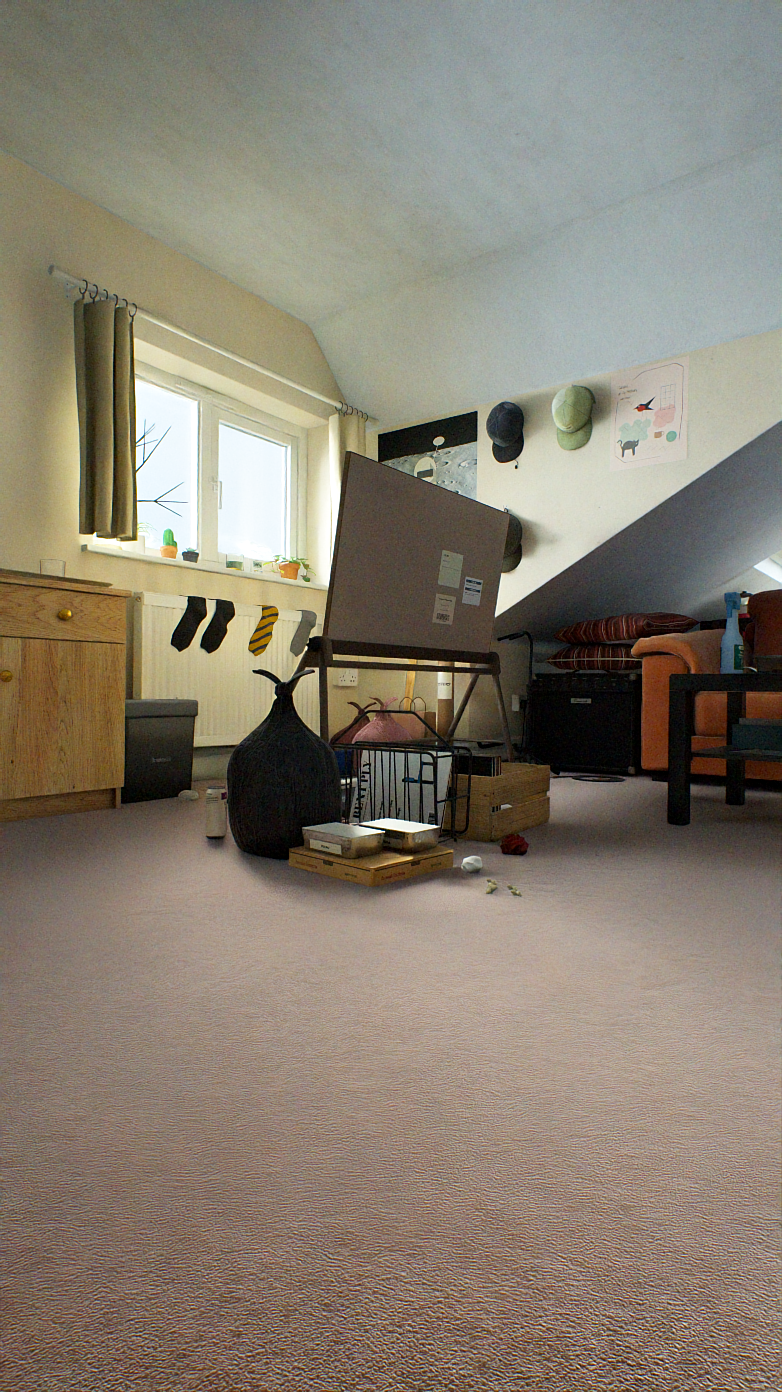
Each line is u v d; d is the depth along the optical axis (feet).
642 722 11.056
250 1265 1.742
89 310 8.710
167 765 8.828
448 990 3.312
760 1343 1.563
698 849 6.341
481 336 11.025
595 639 11.720
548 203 9.102
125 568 9.568
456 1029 2.935
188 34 6.863
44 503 8.733
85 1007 3.102
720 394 9.688
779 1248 1.823
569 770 12.478
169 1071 2.600
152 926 4.149
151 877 5.202
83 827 7.002
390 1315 1.610
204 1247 1.796
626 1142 2.224
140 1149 2.168
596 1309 1.634
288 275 10.723
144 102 7.648
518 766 7.733
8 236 8.399
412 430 12.528
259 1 6.530
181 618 9.879
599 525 10.625
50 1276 1.710
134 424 9.076
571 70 7.194
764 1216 1.930
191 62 7.159
